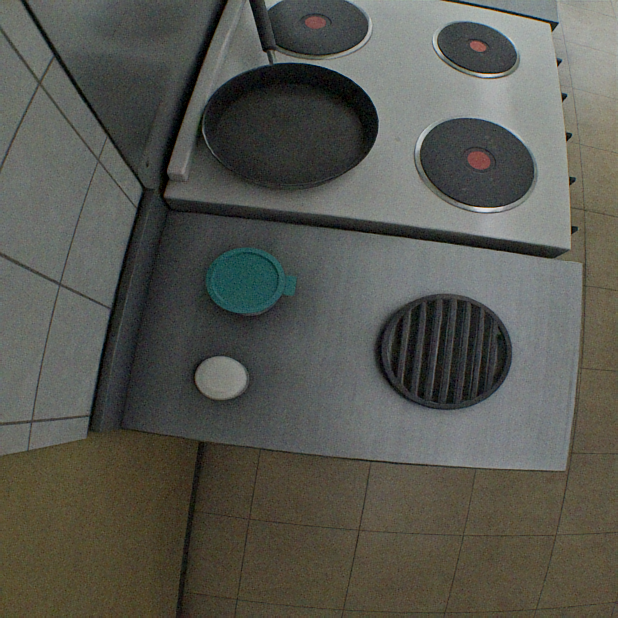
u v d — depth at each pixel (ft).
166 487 3.434
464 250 2.381
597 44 6.383
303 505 4.833
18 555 1.293
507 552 4.762
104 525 2.135
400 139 2.461
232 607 4.534
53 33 1.083
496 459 2.164
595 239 5.610
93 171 1.576
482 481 4.942
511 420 2.206
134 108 1.779
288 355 2.239
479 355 2.212
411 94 2.530
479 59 2.583
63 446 1.659
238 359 2.227
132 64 1.642
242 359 2.227
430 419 2.197
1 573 1.174
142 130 1.920
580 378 5.225
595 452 5.039
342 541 4.757
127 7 1.443
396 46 2.607
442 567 4.713
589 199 5.729
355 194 2.382
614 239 5.624
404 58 2.588
